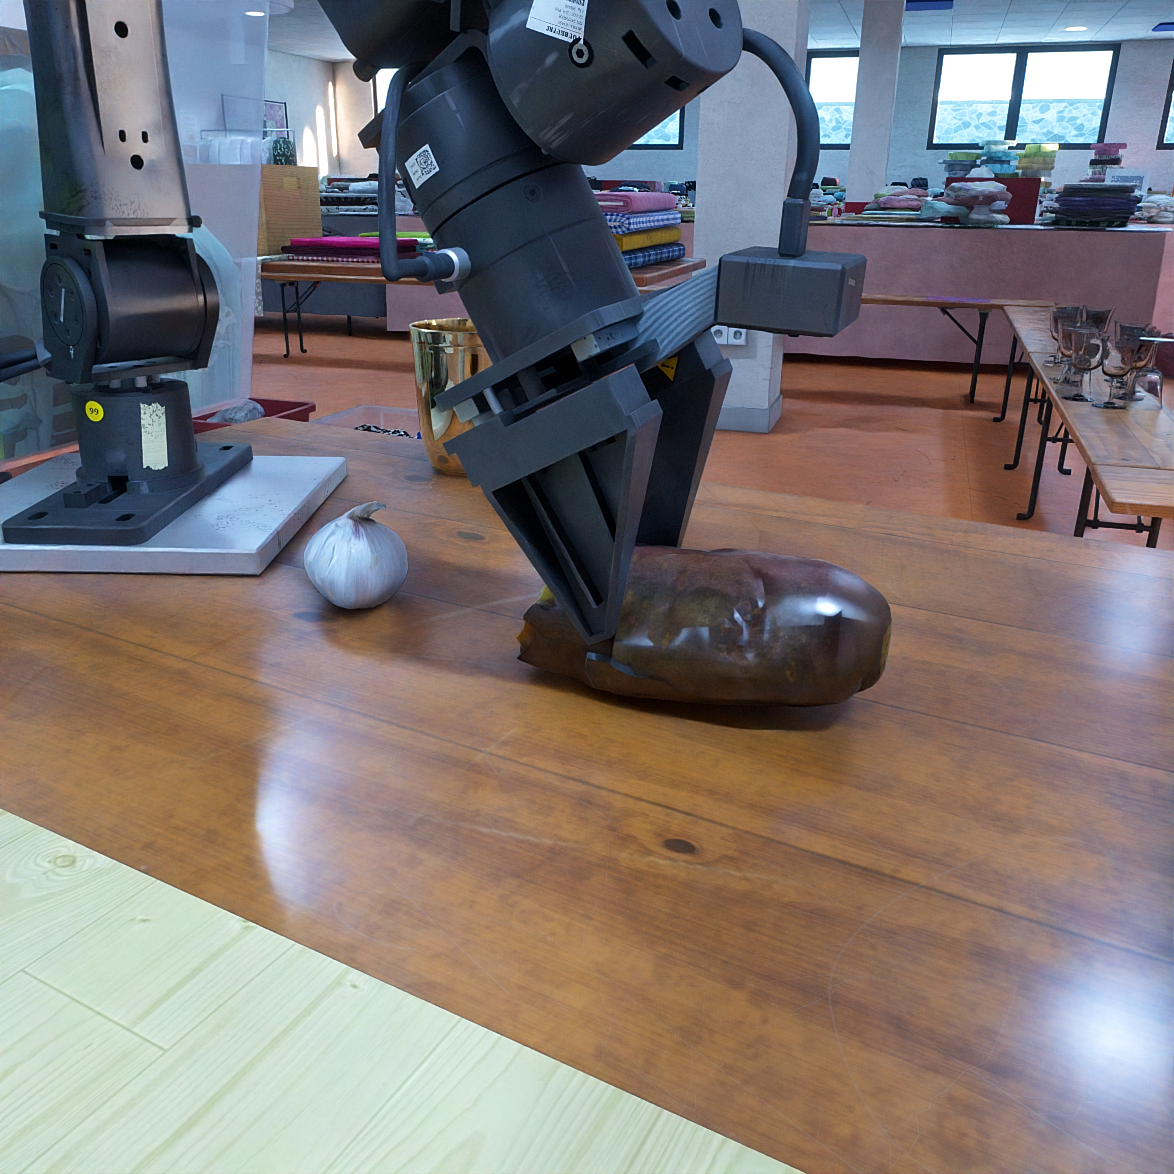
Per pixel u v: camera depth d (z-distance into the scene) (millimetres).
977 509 3301
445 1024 250
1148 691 423
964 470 3761
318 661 442
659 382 418
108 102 509
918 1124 226
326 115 17480
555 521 382
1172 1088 235
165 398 585
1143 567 563
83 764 362
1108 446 2094
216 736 381
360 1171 212
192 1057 240
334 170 17912
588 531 381
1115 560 574
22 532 533
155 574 538
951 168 14421
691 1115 227
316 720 393
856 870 310
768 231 4034
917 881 305
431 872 307
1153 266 5318
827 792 350
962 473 3720
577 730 388
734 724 393
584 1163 215
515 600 509
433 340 681
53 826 327
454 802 342
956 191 5608
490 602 506
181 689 416
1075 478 3671
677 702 410
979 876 308
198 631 470
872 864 313
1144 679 433
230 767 361
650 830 328
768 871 309
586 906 293
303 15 12658
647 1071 238
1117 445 2103
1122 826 333
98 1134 220
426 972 268
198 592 515
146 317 549
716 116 3950
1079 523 2309
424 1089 232
